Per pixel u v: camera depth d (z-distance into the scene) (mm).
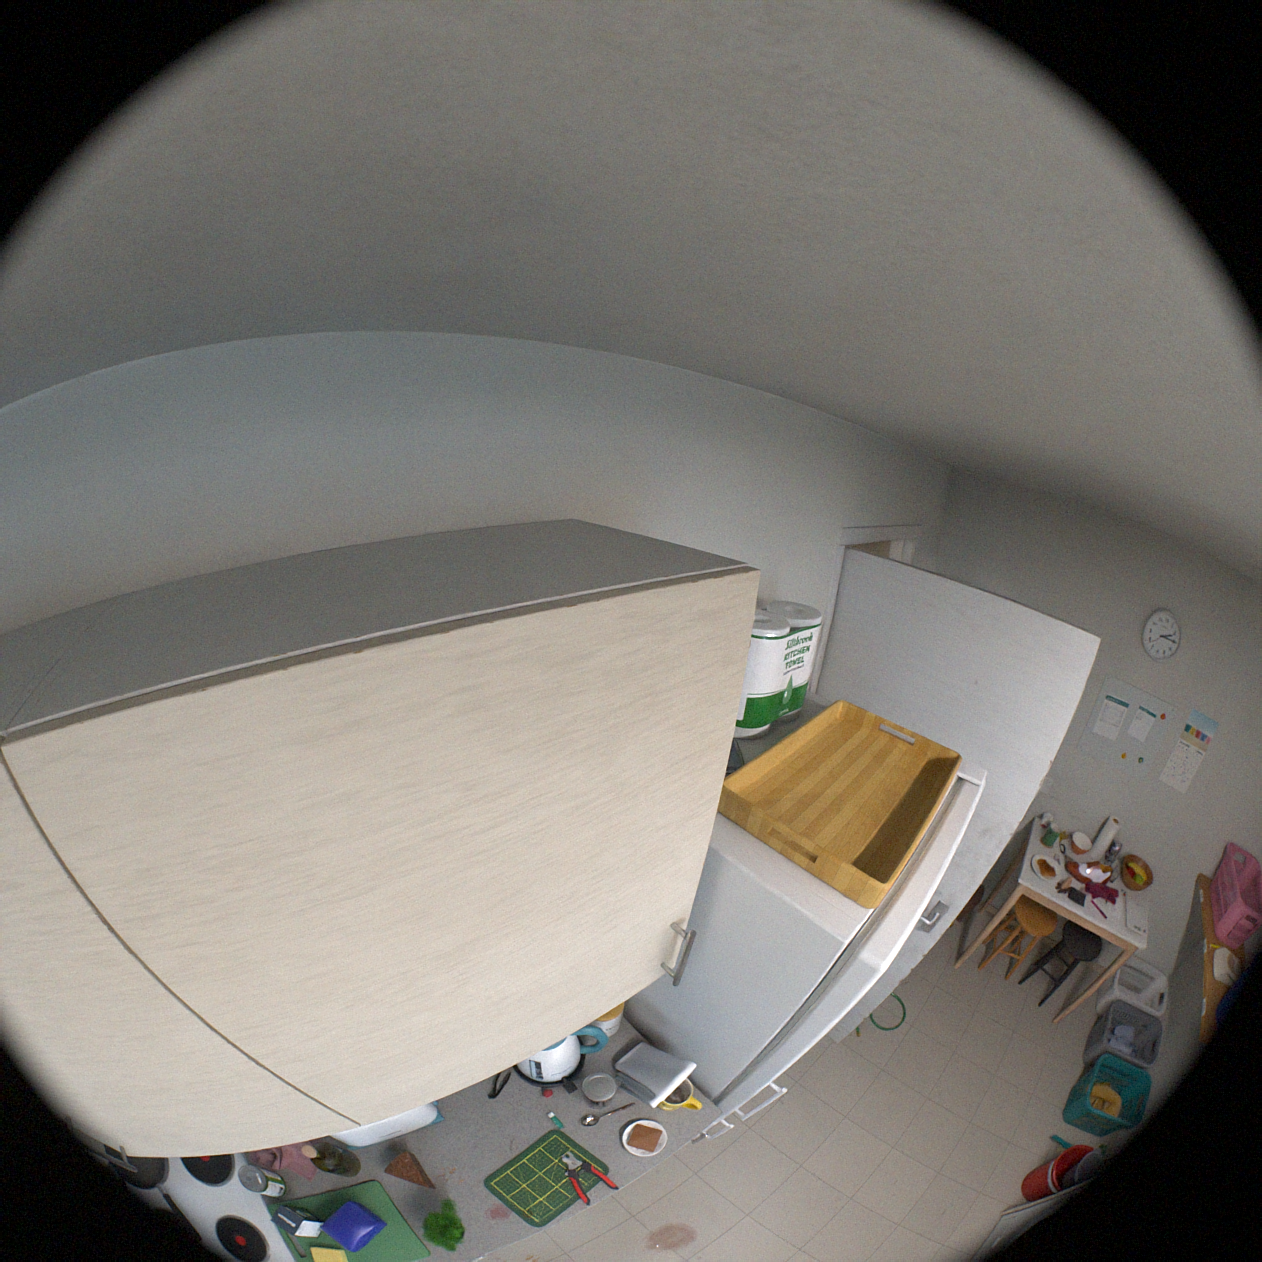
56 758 122
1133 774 1223
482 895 349
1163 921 890
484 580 352
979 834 971
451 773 293
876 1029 1455
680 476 773
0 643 188
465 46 56
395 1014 332
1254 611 563
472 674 280
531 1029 494
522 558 422
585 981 522
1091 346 167
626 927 524
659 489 754
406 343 443
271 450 397
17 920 86
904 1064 1236
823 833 616
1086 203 51
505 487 592
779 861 582
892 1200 605
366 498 486
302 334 367
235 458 374
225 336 299
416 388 473
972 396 459
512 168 146
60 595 268
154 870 172
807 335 406
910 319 281
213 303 216
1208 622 830
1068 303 136
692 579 383
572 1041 785
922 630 1089
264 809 216
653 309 391
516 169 147
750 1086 641
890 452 1305
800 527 1065
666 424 716
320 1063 289
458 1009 385
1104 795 1370
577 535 537
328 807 243
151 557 342
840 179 126
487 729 300
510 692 302
